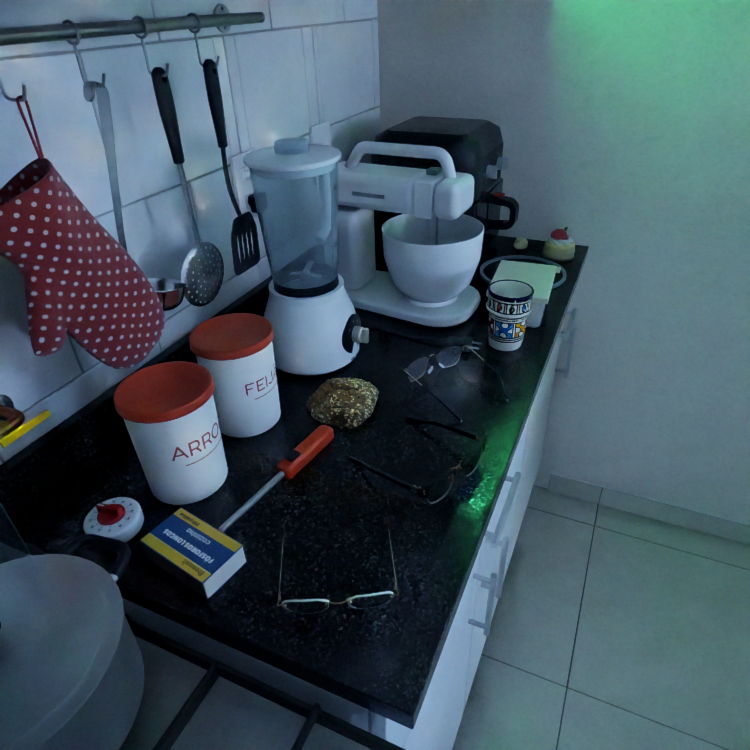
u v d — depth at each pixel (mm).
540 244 1532
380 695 557
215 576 650
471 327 1163
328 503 770
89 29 670
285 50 1129
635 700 1410
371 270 1280
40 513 770
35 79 693
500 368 1034
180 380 741
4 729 428
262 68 1076
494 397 960
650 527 1859
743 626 1563
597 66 1310
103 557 706
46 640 479
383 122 1580
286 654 595
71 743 453
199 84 939
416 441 872
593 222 1489
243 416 864
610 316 1600
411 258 1084
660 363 1611
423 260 1078
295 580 670
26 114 691
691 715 1377
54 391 809
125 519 728
